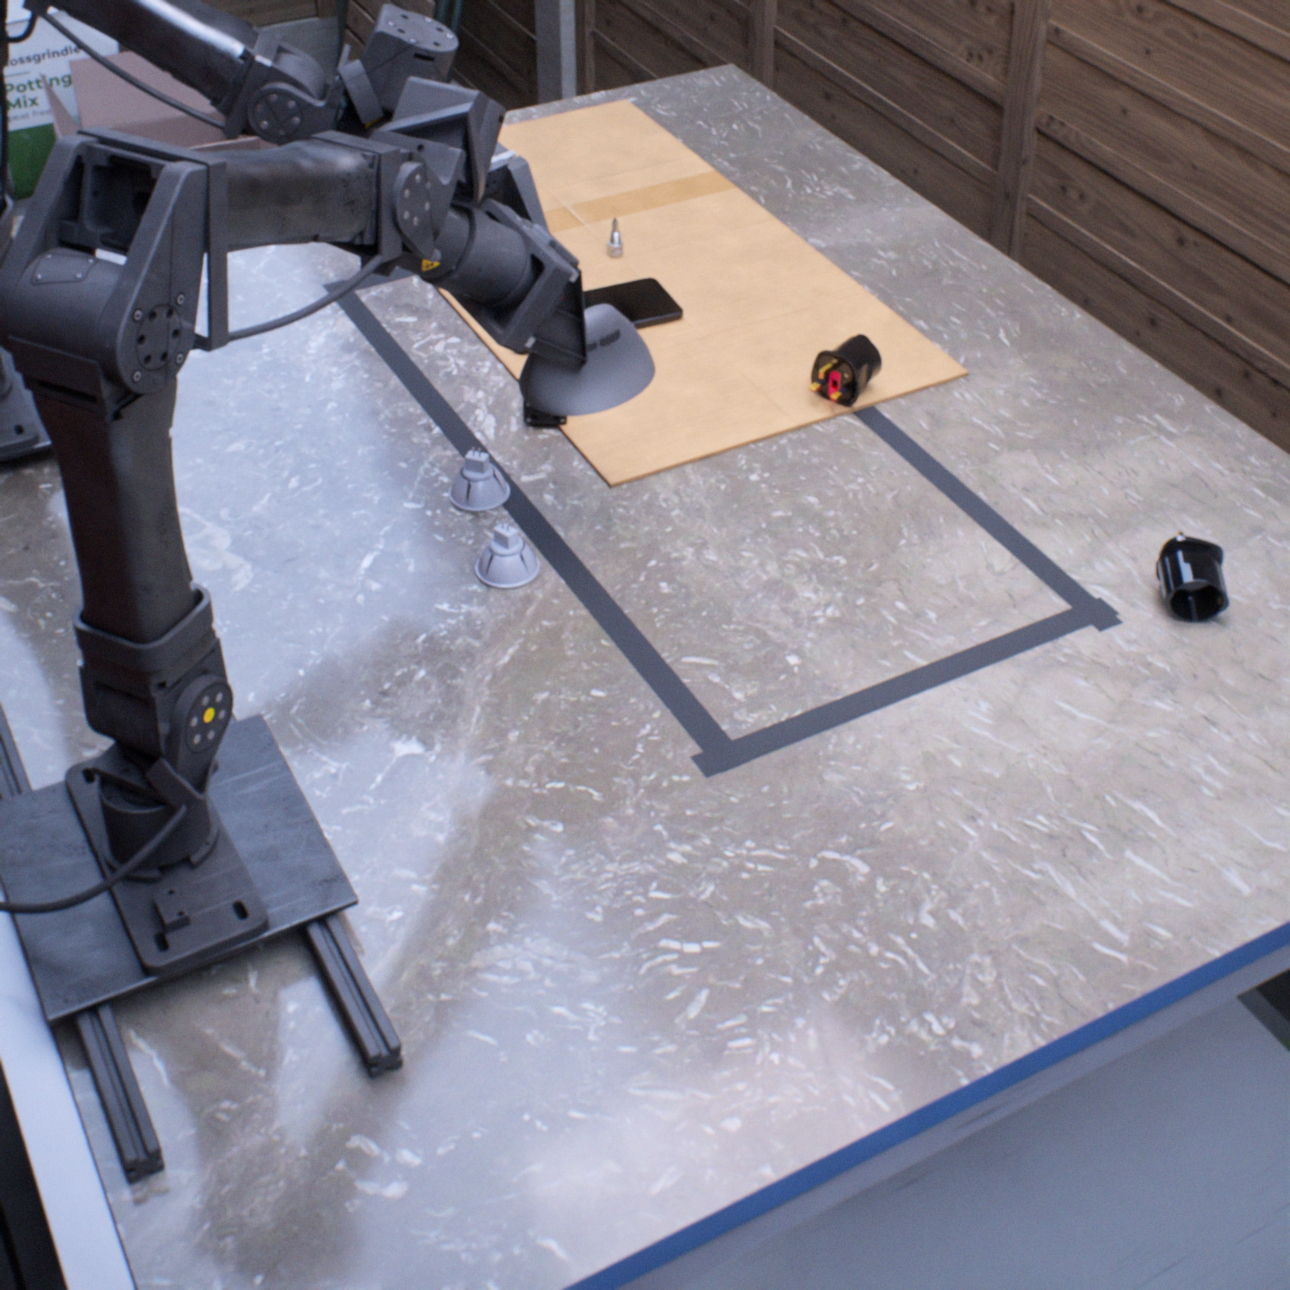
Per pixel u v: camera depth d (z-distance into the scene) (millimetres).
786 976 1137
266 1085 1068
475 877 1200
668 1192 1015
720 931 1166
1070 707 1340
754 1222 1051
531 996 1123
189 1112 1053
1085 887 1199
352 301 1808
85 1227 997
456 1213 1003
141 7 1400
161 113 3440
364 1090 1066
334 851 1218
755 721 1324
